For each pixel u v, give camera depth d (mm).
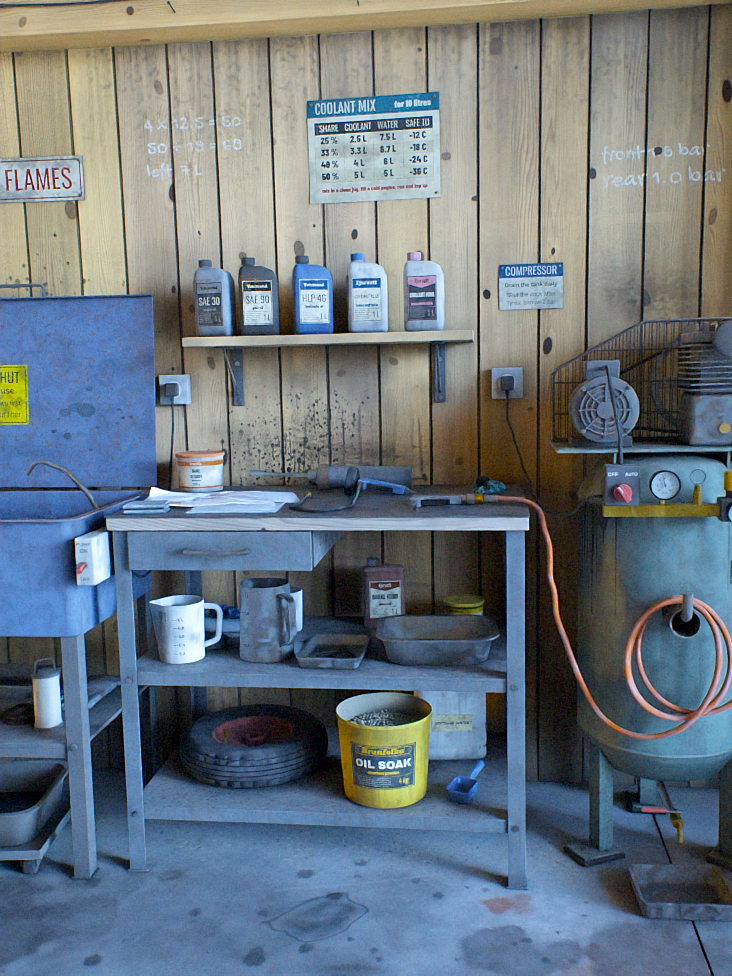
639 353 2606
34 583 2232
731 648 2118
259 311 2562
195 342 2545
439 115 2592
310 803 2329
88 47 2675
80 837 2316
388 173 2624
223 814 2314
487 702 2791
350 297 2536
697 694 2206
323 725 2612
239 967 1972
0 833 2345
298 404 2745
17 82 2725
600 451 2242
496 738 2707
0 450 2771
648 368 2419
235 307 2615
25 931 2122
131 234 2742
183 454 2627
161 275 2747
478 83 2569
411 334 2469
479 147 2588
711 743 2230
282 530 2357
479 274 2633
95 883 2308
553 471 2680
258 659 2338
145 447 2715
